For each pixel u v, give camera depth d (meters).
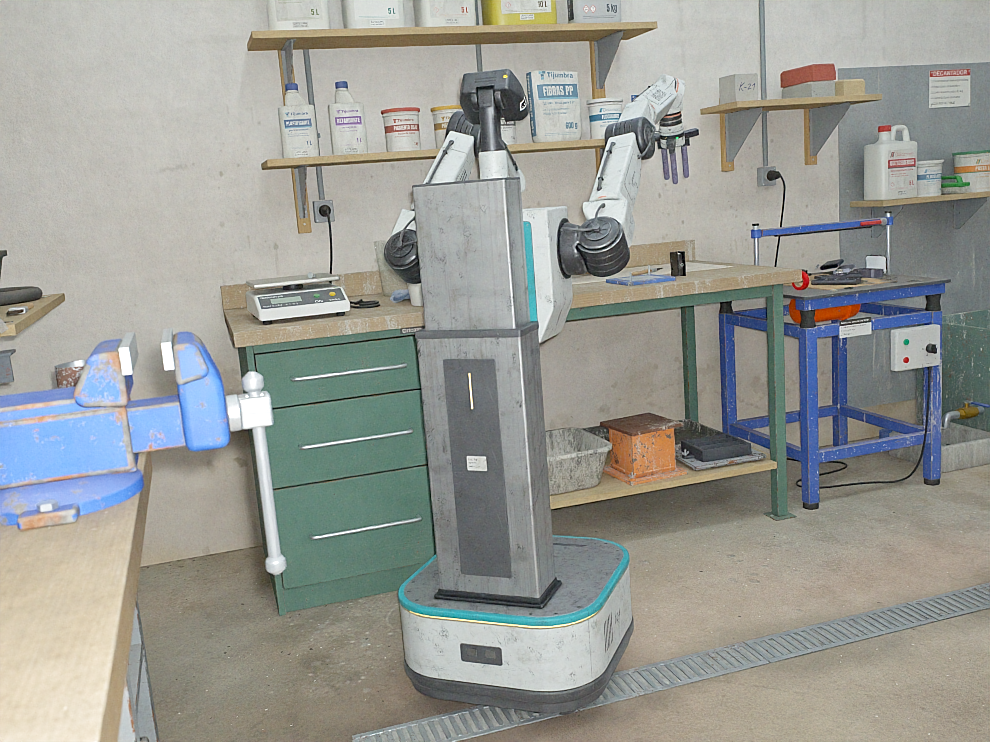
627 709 2.154
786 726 2.041
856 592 2.655
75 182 3.034
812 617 2.527
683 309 3.713
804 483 3.331
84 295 3.092
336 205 3.296
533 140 3.325
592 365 3.689
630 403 3.765
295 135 3.047
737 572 2.850
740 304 3.850
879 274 3.546
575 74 3.315
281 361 2.667
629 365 3.738
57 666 0.586
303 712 2.248
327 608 2.819
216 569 3.197
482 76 2.141
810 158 3.818
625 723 2.099
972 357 3.816
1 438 0.887
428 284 2.067
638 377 3.758
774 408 3.202
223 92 3.129
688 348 3.728
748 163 3.764
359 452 2.776
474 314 2.041
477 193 1.984
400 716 2.198
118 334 3.142
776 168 3.806
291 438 2.708
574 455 3.017
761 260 3.849
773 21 3.704
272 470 2.705
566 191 3.548
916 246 4.067
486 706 2.205
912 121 3.965
